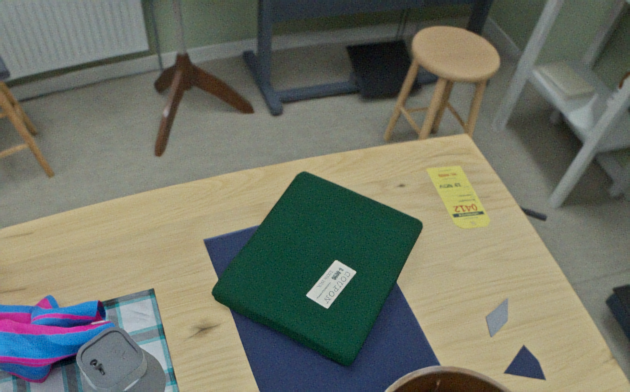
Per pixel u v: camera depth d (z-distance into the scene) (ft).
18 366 1.810
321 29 7.578
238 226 2.263
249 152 6.609
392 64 7.022
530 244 2.265
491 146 6.815
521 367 1.986
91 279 2.137
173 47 7.199
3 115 6.227
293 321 1.971
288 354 1.995
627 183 6.288
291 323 1.968
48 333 1.765
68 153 6.605
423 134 5.889
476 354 2.013
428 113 5.660
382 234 2.161
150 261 2.177
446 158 2.489
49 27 6.092
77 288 2.117
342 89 7.057
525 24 7.294
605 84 6.308
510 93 6.421
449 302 2.114
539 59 7.260
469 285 2.154
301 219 2.186
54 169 6.476
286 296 2.019
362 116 6.986
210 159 6.545
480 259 2.216
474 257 2.220
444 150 2.515
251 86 7.238
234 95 6.649
